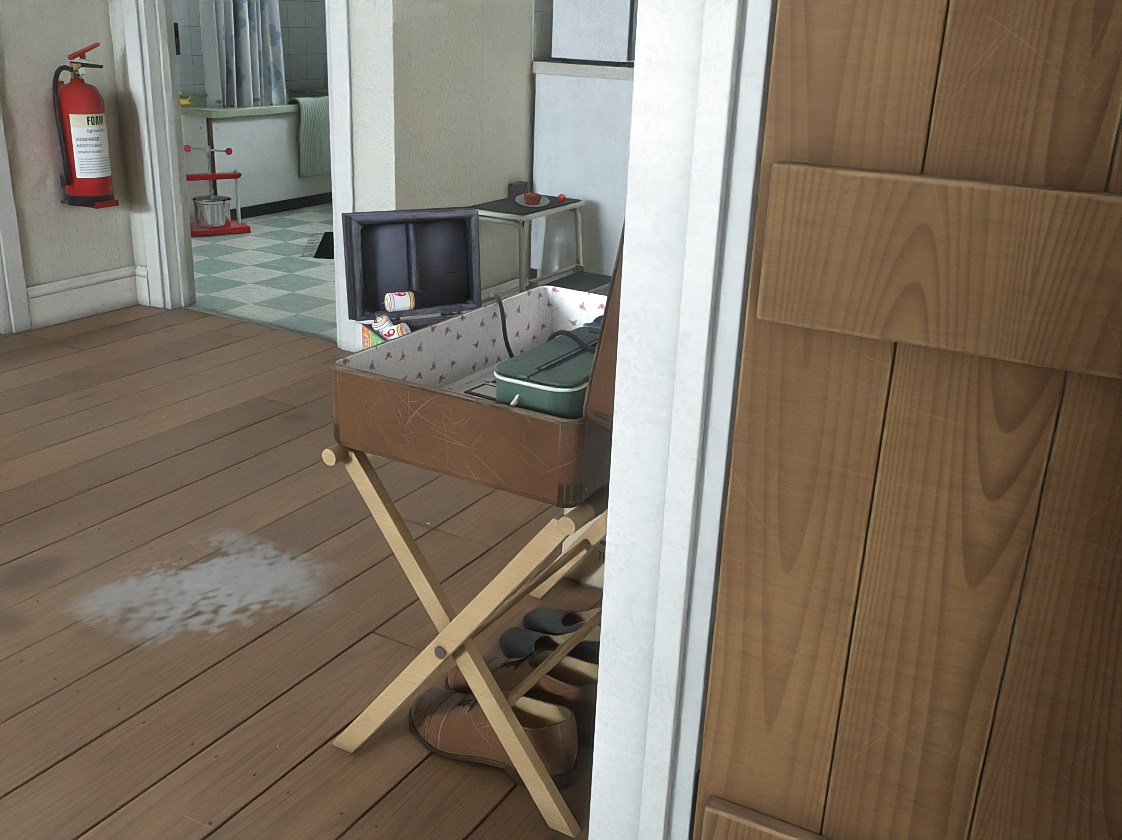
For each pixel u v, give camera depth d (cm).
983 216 80.1
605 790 120.6
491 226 378.3
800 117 86.3
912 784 99.3
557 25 373.4
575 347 145.9
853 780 102.1
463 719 162.6
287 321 384.9
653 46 93.1
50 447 270.8
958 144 81.5
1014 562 88.8
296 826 150.0
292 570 216.9
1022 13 77.0
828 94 84.8
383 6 311.2
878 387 89.8
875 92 83.2
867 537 94.4
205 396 309.6
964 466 88.4
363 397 142.8
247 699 176.7
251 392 314.3
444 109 341.0
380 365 154.1
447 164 348.3
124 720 170.5
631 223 99.0
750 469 97.5
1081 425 83.3
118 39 367.7
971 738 95.2
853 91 83.9
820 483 94.8
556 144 383.1
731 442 101.4
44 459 263.7
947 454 88.8
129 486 251.2
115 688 178.0
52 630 193.5
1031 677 91.0
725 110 90.3
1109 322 78.3
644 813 117.1
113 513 237.9
